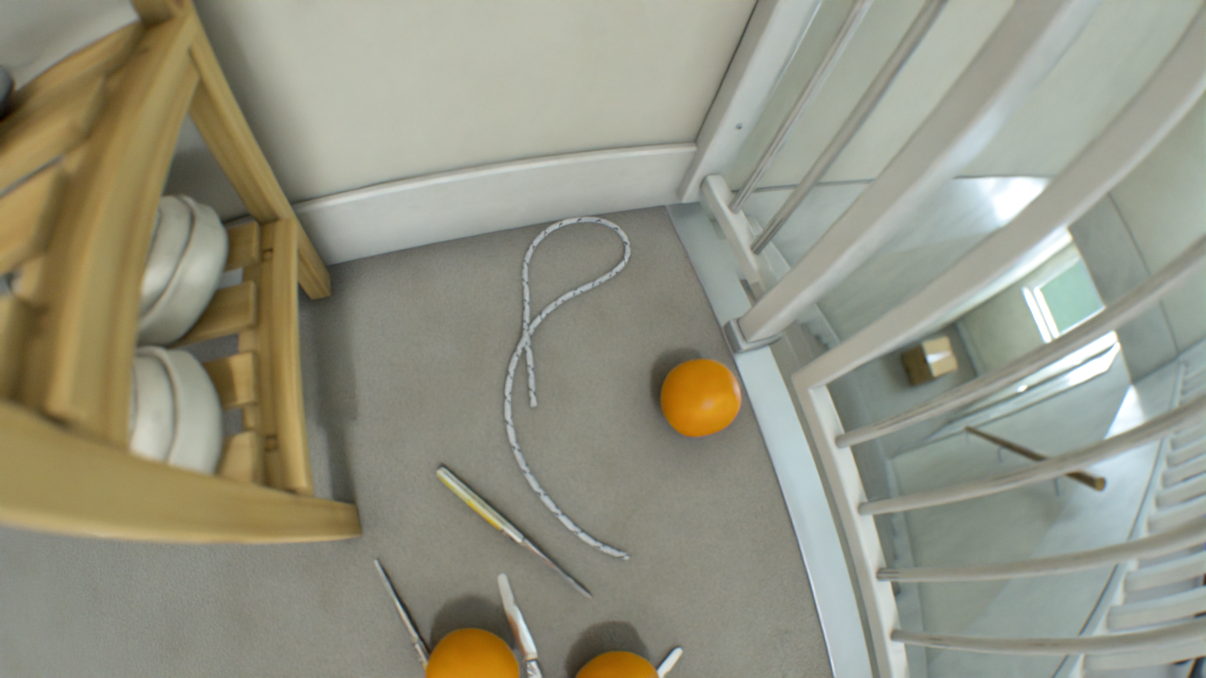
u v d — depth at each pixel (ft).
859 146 1.682
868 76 1.274
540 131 1.253
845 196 2.050
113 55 0.410
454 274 1.498
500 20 0.894
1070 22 0.292
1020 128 1.765
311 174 1.132
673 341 1.473
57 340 0.272
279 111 0.916
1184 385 1.783
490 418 1.314
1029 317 9.606
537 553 1.140
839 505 1.103
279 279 0.961
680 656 1.064
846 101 1.389
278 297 0.942
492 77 1.037
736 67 1.122
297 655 0.958
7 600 0.719
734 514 1.252
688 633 1.095
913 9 0.985
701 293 1.561
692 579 1.163
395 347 1.374
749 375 1.437
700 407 1.167
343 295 1.429
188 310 0.784
